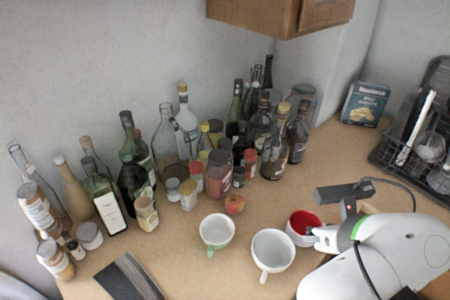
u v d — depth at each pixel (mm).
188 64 840
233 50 957
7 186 587
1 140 532
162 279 629
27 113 553
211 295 606
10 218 628
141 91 764
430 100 780
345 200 502
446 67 960
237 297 604
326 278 304
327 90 1046
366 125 1179
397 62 1114
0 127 519
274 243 693
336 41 921
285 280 639
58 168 628
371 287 237
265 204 819
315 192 512
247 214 787
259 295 609
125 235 718
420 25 960
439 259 290
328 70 995
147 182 718
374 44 1157
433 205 830
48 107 590
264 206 813
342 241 452
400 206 830
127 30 645
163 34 725
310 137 1108
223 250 695
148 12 660
